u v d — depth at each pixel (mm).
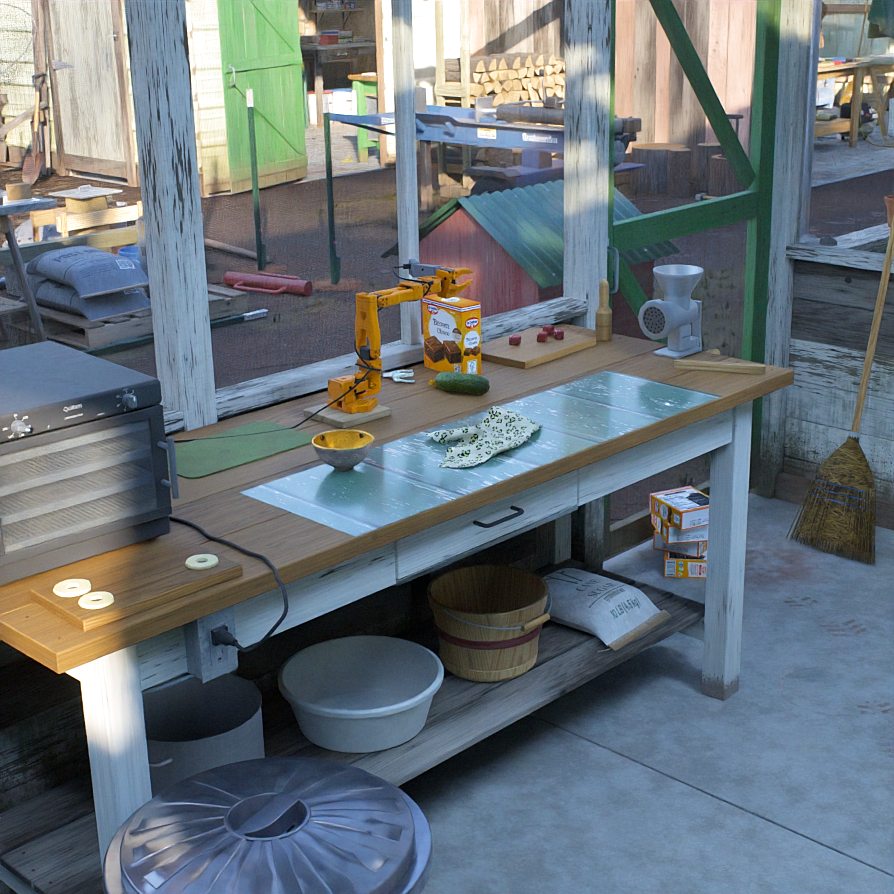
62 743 3200
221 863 2103
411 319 3658
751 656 3968
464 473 2875
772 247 4838
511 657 3372
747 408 3510
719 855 3100
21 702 3100
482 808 3289
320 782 2309
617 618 3609
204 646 2385
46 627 2249
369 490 2795
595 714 3684
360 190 12041
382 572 2722
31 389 2427
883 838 3147
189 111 3022
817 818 3225
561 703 3741
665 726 3620
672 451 3335
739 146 4588
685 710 3694
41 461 2715
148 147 3022
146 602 2297
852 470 4551
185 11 2964
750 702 3726
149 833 2203
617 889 2995
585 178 4007
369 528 2609
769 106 4652
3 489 2334
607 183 4063
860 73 13769
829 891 2975
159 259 3095
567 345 3718
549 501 3040
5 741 3092
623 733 3591
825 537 4610
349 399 3218
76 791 2984
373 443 3065
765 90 4620
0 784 3106
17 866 2742
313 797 2255
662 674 3880
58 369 2543
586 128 3962
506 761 3478
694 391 3377
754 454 5040
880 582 4412
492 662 3367
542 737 3581
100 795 2400
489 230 3856
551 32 12721
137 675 2345
